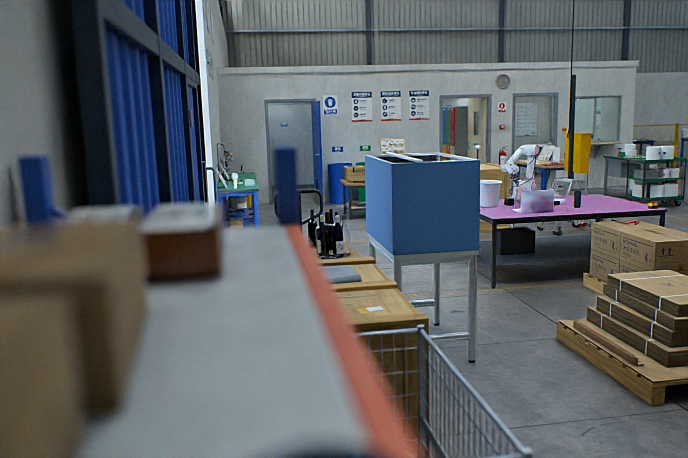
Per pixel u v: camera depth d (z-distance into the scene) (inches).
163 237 32.13
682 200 449.37
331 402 18.75
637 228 232.08
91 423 17.88
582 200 291.07
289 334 24.61
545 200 260.53
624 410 150.81
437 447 94.78
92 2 56.73
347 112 509.38
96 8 56.89
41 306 14.90
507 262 259.82
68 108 61.80
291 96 500.19
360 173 426.51
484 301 238.75
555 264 291.35
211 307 28.36
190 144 149.39
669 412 149.21
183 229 32.27
